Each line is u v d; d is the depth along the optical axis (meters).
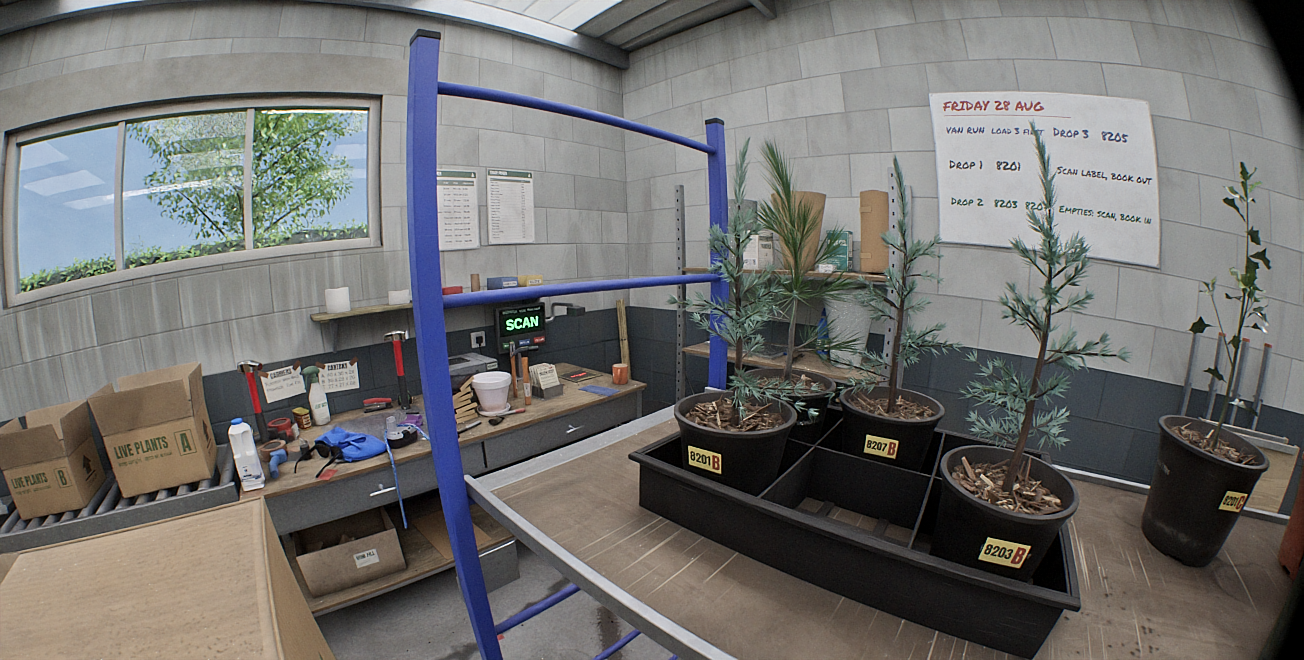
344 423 1.738
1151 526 0.183
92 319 0.996
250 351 1.551
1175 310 0.662
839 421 0.498
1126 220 0.796
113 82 0.822
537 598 1.771
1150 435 0.788
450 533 0.506
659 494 0.437
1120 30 0.518
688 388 2.835
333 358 1.832
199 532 0.220
